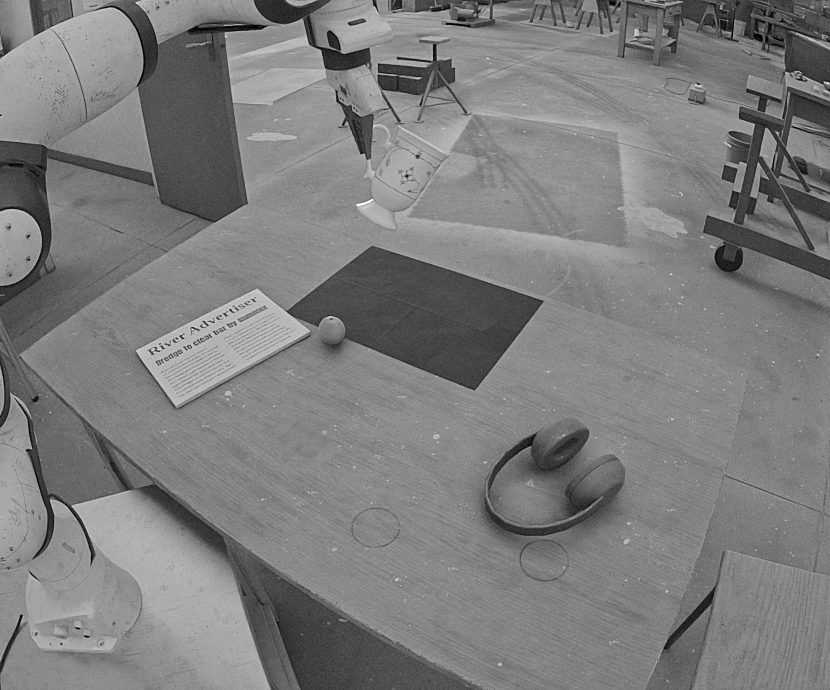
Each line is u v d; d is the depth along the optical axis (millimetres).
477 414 946
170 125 2812
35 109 397
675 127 4333
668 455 863
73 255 2874
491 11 8009
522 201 3158
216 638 752
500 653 633
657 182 3419
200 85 2501
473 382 1003
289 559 741
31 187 401
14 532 487
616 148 3853
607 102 4770
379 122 4245
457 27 7763
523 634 652
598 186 3335
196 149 2788
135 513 921
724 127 4470
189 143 2796
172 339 1092
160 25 550
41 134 419
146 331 1127
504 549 752
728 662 828
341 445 900
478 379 1008
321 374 1024
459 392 986
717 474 826
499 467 837
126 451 881
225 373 1016
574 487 766
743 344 2201
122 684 670
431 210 3077
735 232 2475
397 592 705
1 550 474
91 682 663
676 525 761
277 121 4372
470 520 790
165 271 1302
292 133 4117
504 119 4272
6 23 3627
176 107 2700
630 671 597
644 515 780
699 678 814
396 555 749
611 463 770
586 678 597
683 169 3616
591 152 3769
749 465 1720
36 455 598
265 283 1247
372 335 1104
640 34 6727
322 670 1274
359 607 687
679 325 2304
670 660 1242
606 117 4413
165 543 878
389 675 1267
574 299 2448
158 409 957
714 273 2614
